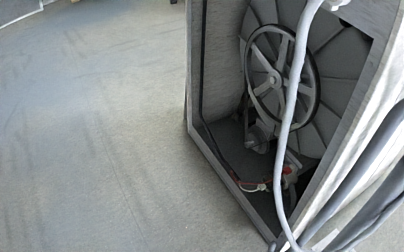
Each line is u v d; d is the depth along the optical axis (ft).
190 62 2.966
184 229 2.950
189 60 2.971
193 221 3.021
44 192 3.143
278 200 1.848
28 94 4.460
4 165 3.363
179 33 6.001
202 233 2.925
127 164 3.526
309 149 2.609
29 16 7.059
